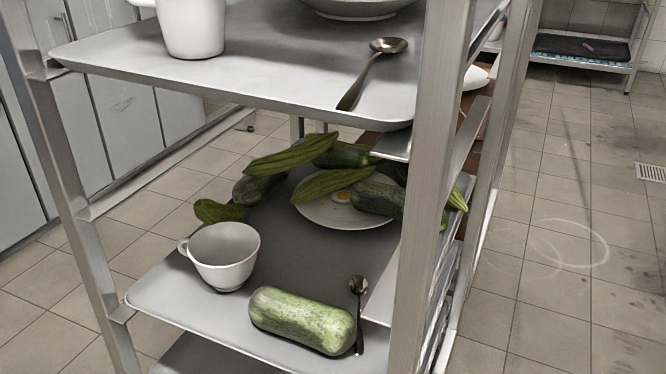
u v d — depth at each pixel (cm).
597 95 277.0
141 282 66.8
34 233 161.4
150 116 195.3
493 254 158.6
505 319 135.2
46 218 166.0
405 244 36.6
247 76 45.4
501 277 149.5
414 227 35.5
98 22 163.0
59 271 149.7
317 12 65.5
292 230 78.9
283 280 69.1
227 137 227.6
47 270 150.0
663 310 138.7
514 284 146.9
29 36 45.5
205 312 63.8
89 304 138.3
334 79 45.0
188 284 68.2
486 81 131.8
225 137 227.6
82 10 156.5
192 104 217.6
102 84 170.3
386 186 77.5
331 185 84.7
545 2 317.2
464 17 27.0
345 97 39.9
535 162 210.6
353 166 79.3
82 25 157.7
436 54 28.6
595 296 143.1
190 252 63.9
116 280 146.6
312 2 59.6
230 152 215.3
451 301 110.8
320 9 62.0
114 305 64.2
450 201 81.2
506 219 175.0
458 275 105.1
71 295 141.2
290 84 43.8
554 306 139.5
